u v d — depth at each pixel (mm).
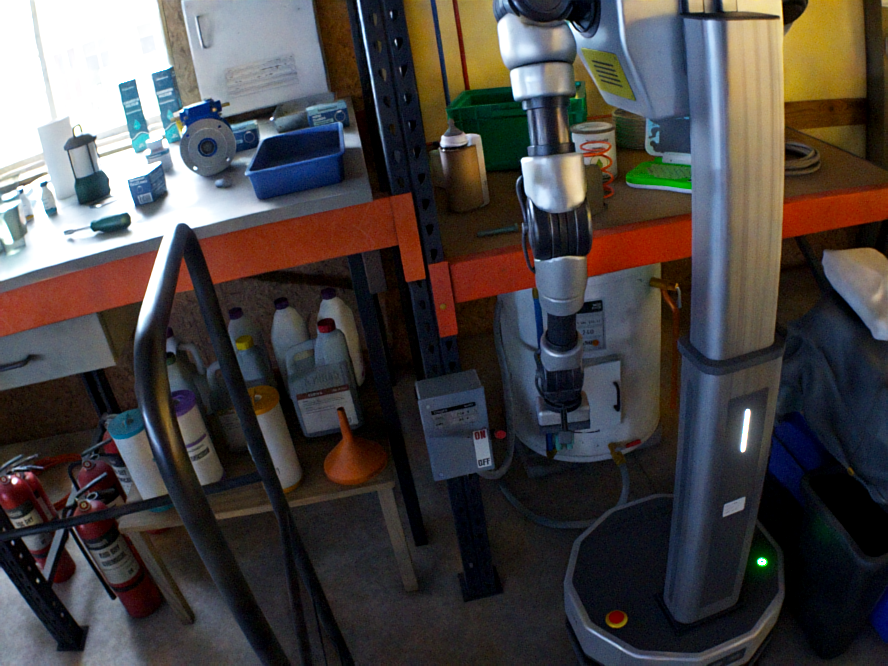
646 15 843
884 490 1240
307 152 1590
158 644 1728
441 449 1440
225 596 591
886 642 1332
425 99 2578
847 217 1447
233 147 1569
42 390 2685
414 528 1961
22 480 1855
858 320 1375
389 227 1292
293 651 1691
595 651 1370
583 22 954
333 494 1630
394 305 2787
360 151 1525
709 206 900
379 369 1701
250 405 1054
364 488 1636
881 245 2656
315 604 1179
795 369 1461
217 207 1308
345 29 2267
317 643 1710
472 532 1685
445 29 2464
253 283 2643
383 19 1116
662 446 2225
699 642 1258
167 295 627
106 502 1853
